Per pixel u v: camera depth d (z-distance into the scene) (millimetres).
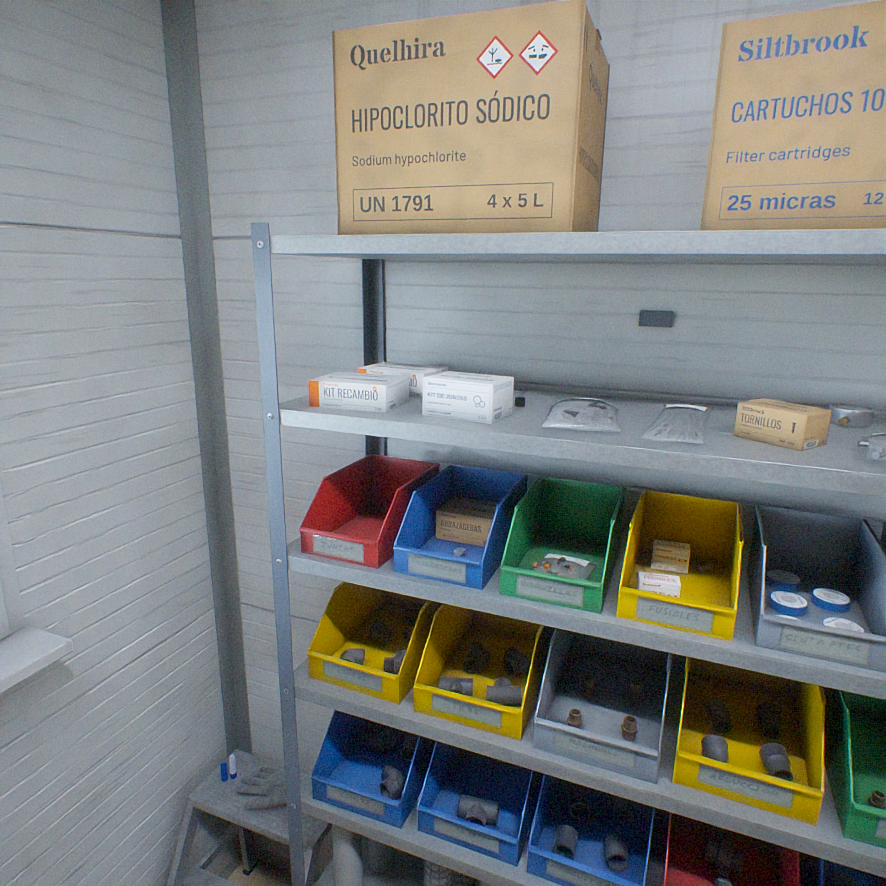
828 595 1037
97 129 1306
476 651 1318
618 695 1236
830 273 1095
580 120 904
